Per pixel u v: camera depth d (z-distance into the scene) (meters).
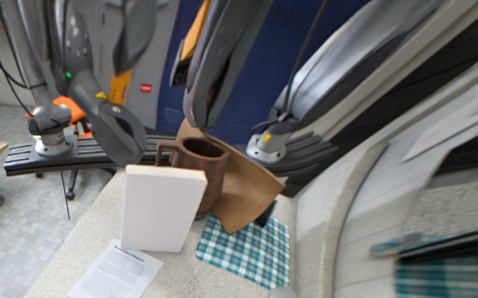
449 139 0.474
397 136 0.559
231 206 0.564
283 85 1.590
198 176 0.387
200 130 0.475
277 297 0.366
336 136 1.451
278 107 0.617
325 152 0.656
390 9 0.539
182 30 1.599
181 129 0.554
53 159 0.651
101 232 0.584
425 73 1.361
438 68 1.358
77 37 0.390
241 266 0.524
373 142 0.573
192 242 0.560
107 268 0.535
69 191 1.833
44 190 1.929
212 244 0.554
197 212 0.554
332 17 1.502
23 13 0.419
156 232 0.500
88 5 1.748
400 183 0.458
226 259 0.534
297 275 0.500
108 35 1.746
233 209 0.562
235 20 0.379
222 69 0.401
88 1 1.742
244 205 0.542
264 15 0.381
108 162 0.681
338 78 0.549
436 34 1.199
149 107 1.962
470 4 1.180
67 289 0.515
